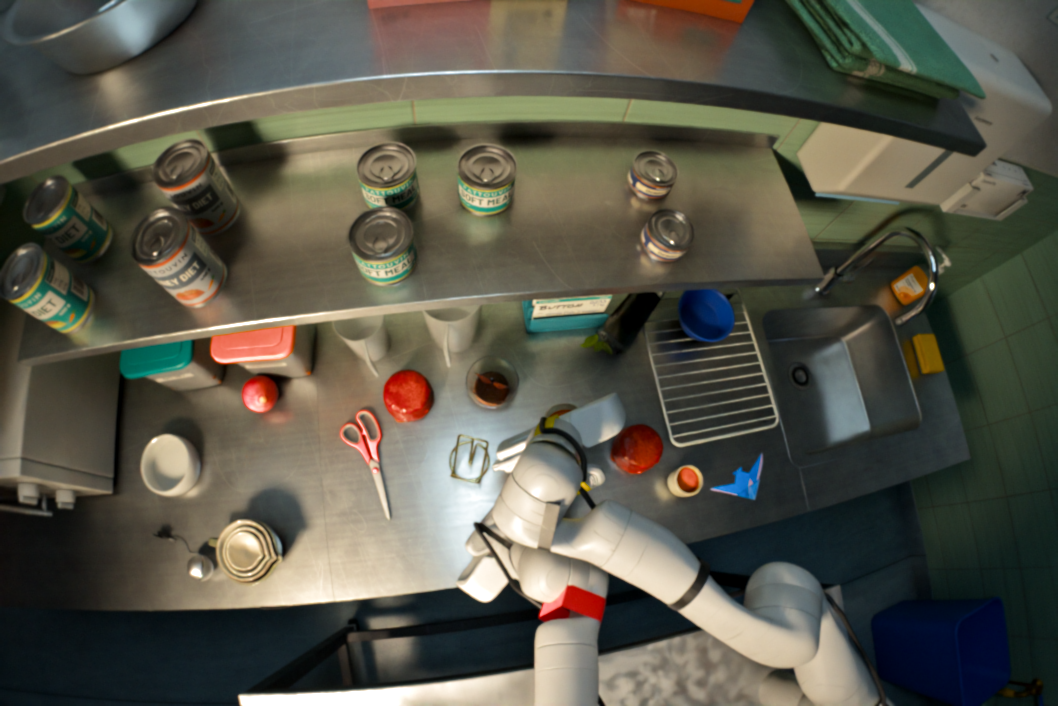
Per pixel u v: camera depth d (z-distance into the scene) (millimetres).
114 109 216
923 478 1929
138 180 519
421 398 859
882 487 1054
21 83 207
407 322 958
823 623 522
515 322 1001
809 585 484
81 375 661
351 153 600
